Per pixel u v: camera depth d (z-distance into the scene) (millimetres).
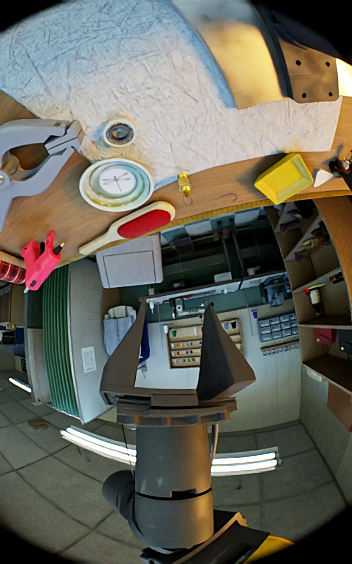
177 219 322
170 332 2357
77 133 113
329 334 822
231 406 92
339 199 571
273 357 1793
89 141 142
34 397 1743
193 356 2156
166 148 168
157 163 190
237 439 1500
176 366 2218
